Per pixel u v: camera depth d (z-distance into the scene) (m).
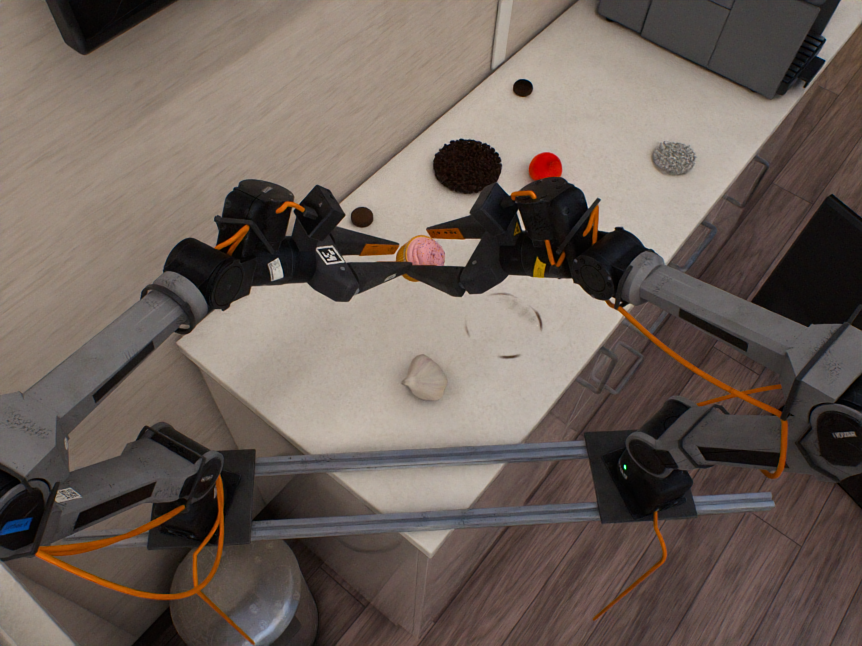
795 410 0.629
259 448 1.324
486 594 1.792
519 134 1.352
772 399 2.093
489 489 1.159
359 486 0.993
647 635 1.753
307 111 1.057
